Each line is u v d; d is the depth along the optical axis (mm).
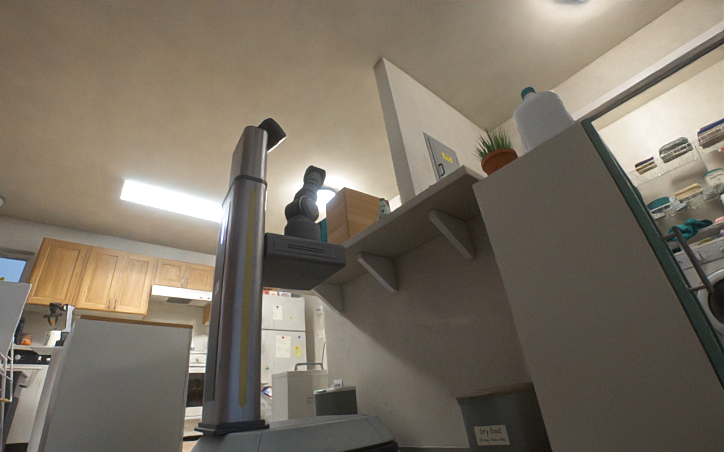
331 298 1794
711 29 1926
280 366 4101
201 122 2686
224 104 2558
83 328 1592
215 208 3763
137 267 3887
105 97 2332
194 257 4744
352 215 1609
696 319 526
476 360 1148
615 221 665
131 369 1668
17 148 2618
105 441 1454
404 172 1867
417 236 1410
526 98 976
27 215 3490
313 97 2612
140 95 2368
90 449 1401
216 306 881
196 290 4226
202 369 3582
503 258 848
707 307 1864
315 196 1259
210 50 2144
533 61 2501
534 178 833
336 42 2216
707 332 510
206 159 3090
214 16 1949
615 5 2119
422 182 1868
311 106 2691
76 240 3830
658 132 2894
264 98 2560
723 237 1904
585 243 702
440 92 2704
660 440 518
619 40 2374
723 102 2539
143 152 2894
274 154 3150
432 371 1277
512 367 1043
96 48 1998
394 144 2000
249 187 1002
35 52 1942
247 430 685
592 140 741
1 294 1407
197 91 2416
